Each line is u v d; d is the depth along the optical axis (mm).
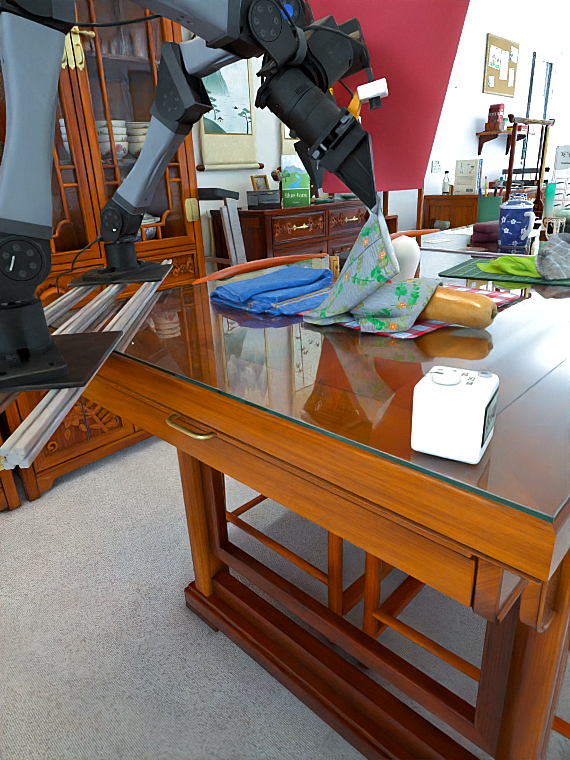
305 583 1401
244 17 600
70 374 541
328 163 680
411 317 700
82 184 1701
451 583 445
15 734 1050
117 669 1180
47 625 1307
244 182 2681
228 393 557
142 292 957
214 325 820
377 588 1072
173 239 1998
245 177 2678
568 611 598
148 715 1075
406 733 900
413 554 467
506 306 846
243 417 530
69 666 1193
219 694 1111
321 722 1044
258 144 2691
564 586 587
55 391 516
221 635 1254
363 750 953
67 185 1671
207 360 662
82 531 1656
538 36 4833
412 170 1099
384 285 746
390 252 684
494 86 4321
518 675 670
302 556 1500
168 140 965
